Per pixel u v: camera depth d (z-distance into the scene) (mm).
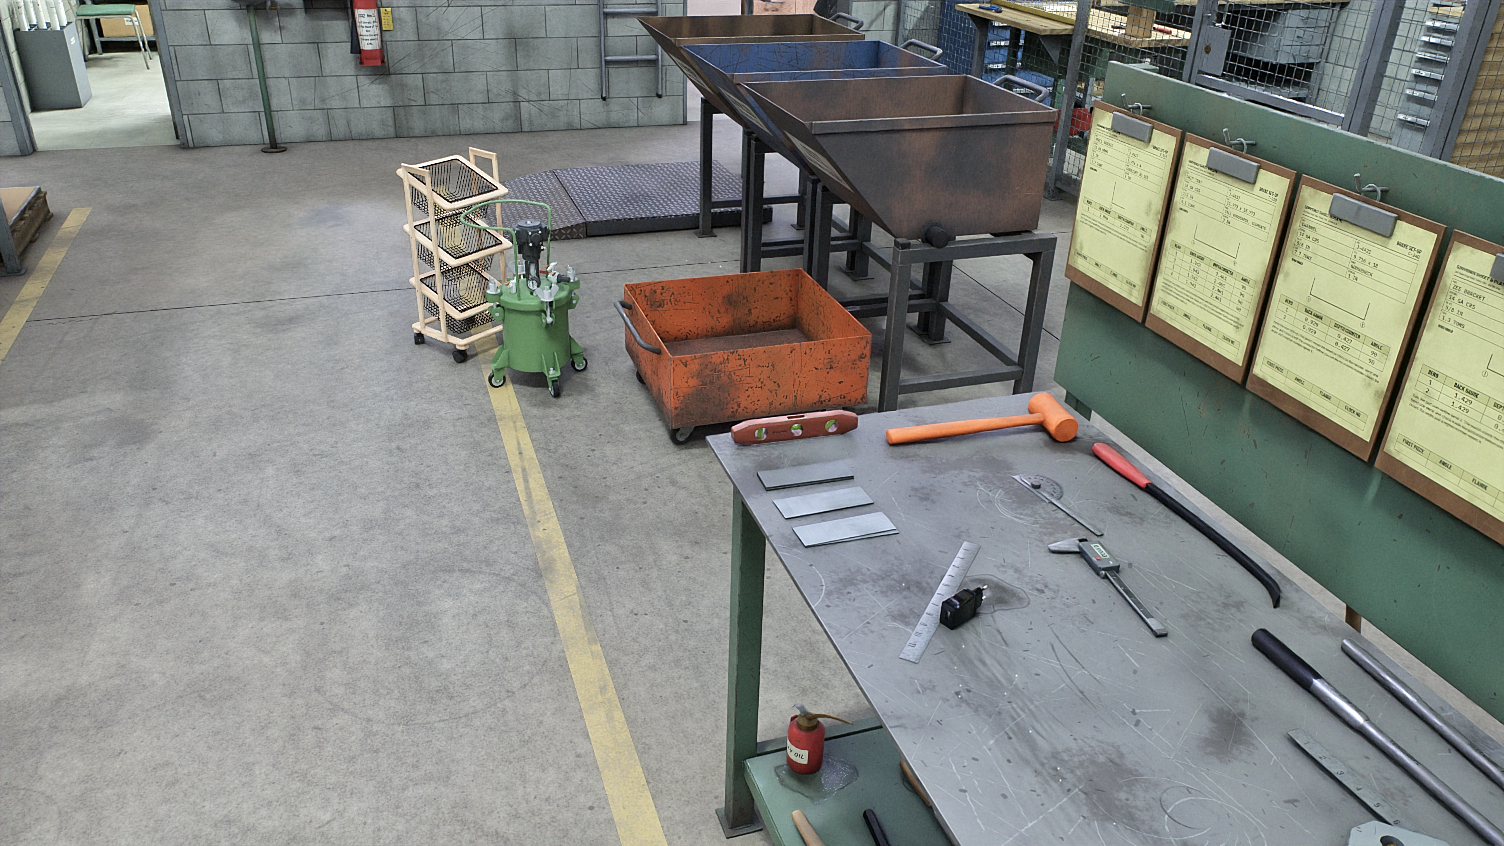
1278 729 1350
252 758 2462
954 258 3666
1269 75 9210
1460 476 1322
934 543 1685
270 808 2339
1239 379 1649
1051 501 1798
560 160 6962
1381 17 4289
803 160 4233
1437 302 1322
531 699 2655
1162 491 1811
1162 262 1778
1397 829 1189
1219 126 1658
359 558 3141
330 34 6929
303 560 3125
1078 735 1331
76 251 5260
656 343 3688
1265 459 1654
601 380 4203
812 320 4233
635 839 2296
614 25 7455
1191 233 1706
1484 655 1351
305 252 5344
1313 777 1282
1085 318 2036
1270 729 1350
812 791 2163
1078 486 1847
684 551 3221
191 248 5345
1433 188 1338
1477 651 1359
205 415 3862
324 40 6933
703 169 5575
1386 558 1470
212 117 6926
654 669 2764
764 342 4279
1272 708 1383
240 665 2730
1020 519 1752
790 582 3103
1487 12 3945
